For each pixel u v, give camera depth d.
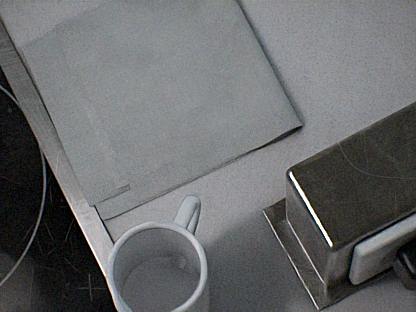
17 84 0.795
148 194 0.761
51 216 0.761
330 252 0.638
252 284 0.737
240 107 0.773
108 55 0.795
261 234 0.748
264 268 0.740
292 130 0.768
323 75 0.781
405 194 0.640
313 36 0.791
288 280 0.736
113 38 0.799
